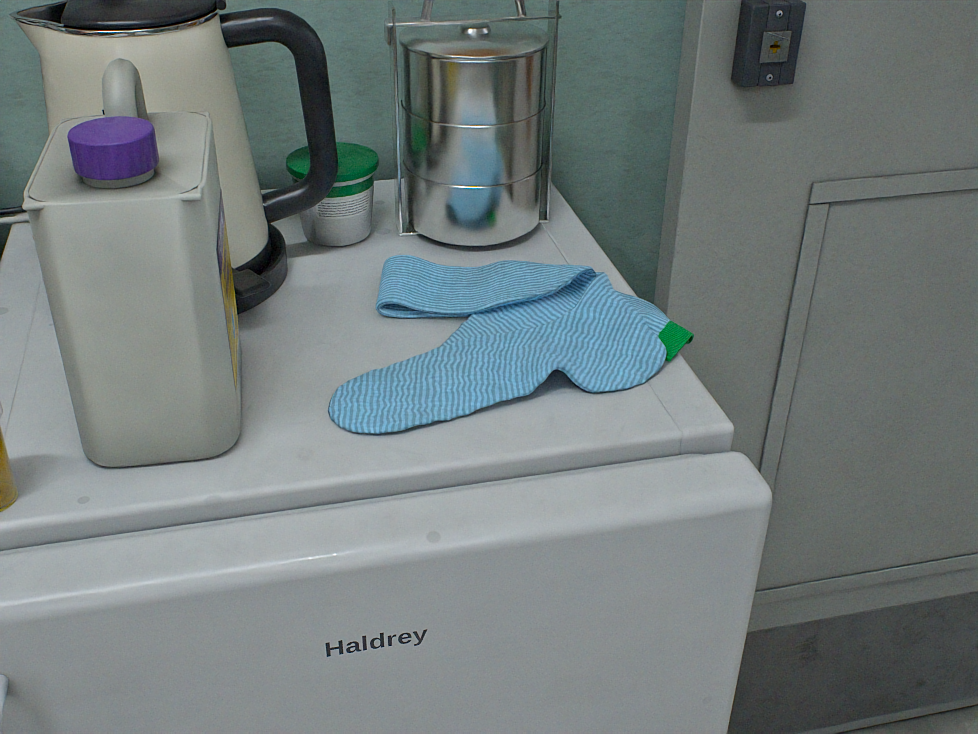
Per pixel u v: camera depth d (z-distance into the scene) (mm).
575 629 666
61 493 629
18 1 899
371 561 599
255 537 604
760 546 668
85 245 568
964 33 977
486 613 640
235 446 670
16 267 873
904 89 993
